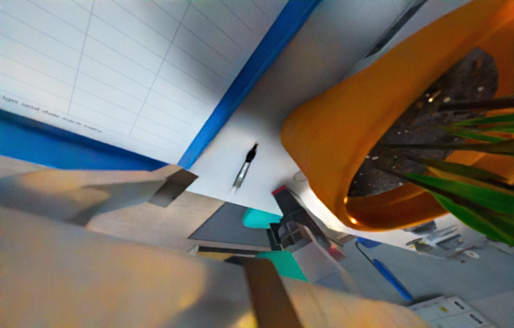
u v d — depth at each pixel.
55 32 0.088
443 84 0.064
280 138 0.174
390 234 0.520
